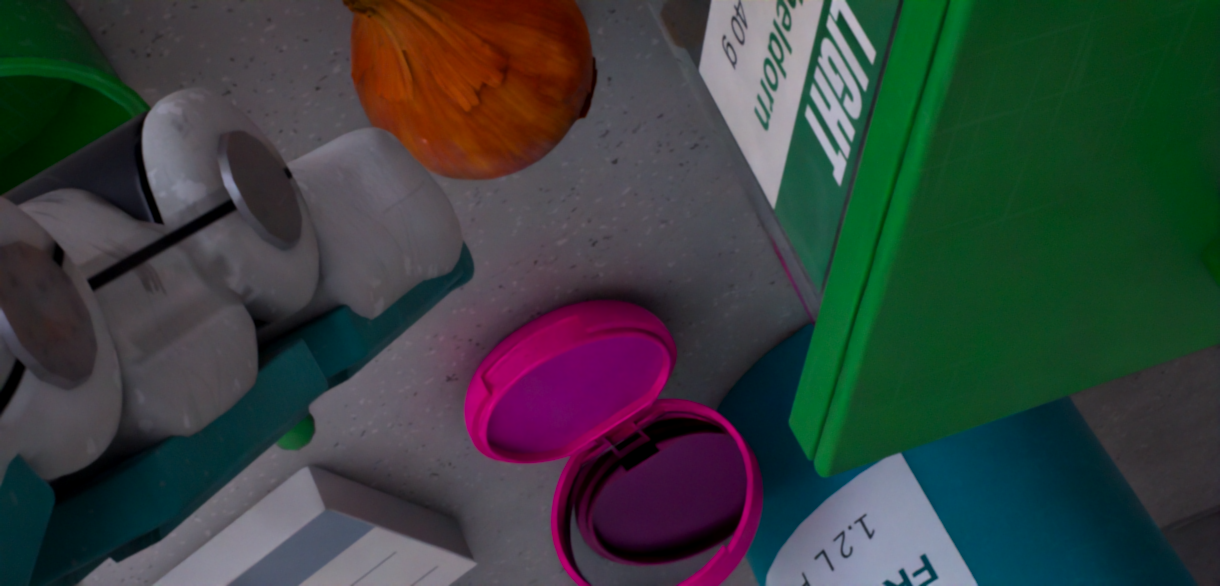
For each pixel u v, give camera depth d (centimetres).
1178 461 90.2
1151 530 67.8
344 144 16.8
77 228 13.6
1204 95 42.0
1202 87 41.7
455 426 66.7
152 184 14.1
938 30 38.0
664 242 63.8
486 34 47.6
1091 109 40.8
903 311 43.6
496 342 64.2
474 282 61.6
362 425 64.7
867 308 43.3
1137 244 45.4
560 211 60.7
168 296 13.5
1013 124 40.1
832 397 46.2
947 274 43.2
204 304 13.8
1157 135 42.4
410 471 67.6
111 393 12.2
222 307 13.9
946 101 38.7
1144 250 45.7
